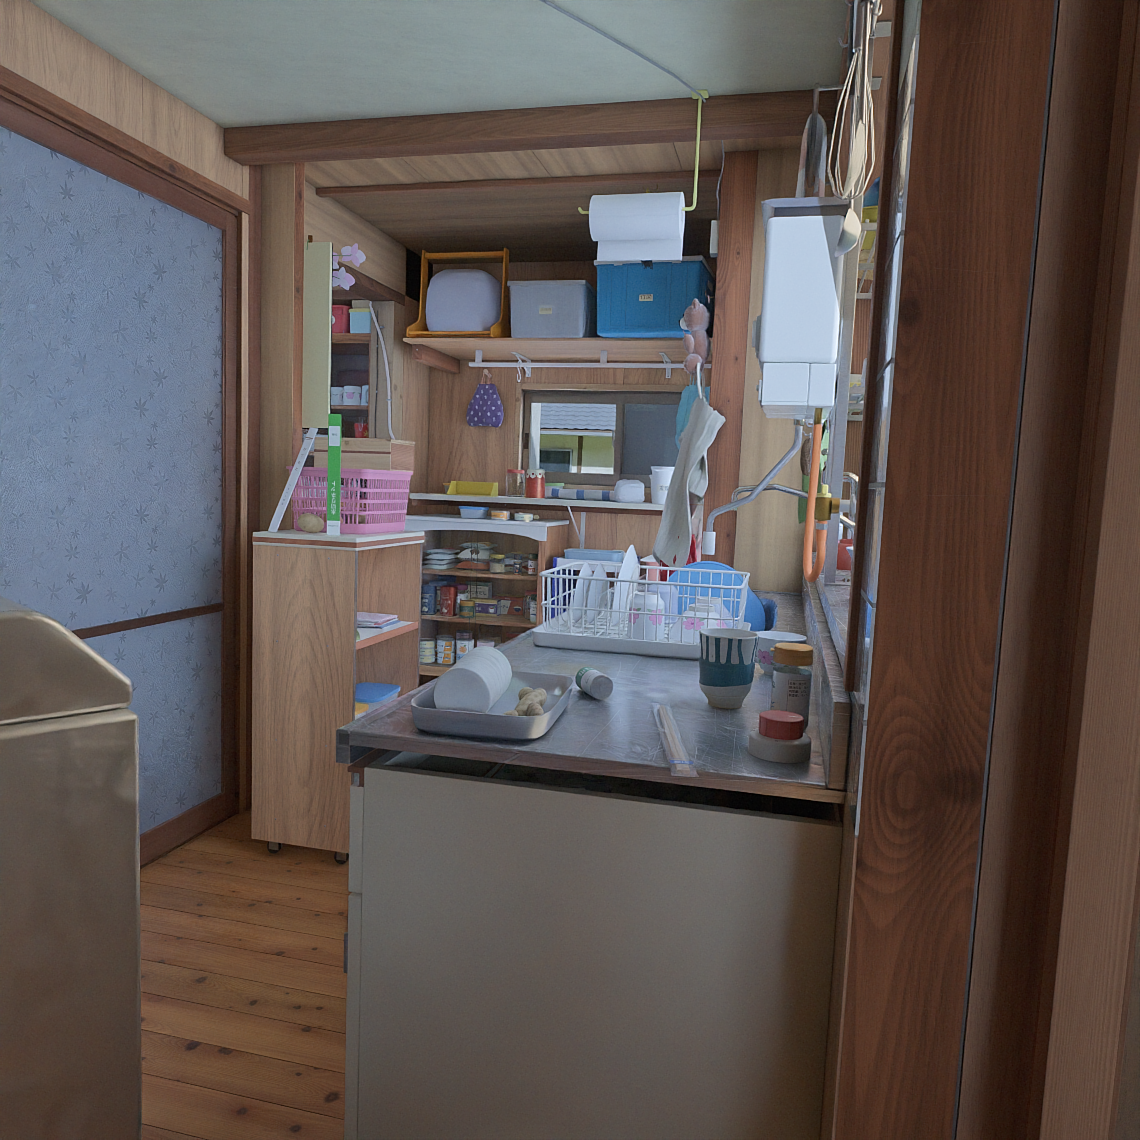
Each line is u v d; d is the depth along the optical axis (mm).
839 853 878
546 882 957
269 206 2737
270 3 1863
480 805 968
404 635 2834
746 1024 917
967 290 697
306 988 1891
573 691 1254
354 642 2401
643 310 3222
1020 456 699
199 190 2471
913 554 724
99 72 2091
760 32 1899
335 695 2425
